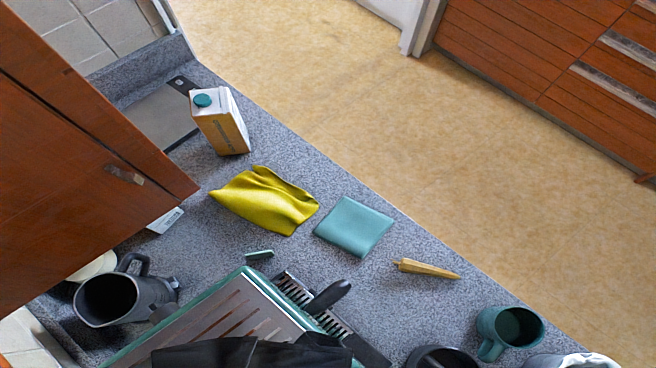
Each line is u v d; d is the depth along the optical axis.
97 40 0.823
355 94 2.003
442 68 2.080
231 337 0.465
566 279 1.673
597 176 1.862
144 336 0.477
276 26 2.160
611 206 1.806
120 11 0.804
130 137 0.223
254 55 2.080
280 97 1.984
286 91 1.999
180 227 0.847
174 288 0.775
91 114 0.191
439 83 2.043
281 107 1.962
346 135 1.911
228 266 0.818
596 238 1.746
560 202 1.807
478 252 1.707
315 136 1.904
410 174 1.840
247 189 0.872
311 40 2.129
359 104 1.981
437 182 1.828
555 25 1.505
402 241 0.848
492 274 1.673
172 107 0.938
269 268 0.818
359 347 0.740
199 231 0.844
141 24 0.860
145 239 0.835
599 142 1.808
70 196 0.229
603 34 1.399
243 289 0.495
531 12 1.529
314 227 0.855
